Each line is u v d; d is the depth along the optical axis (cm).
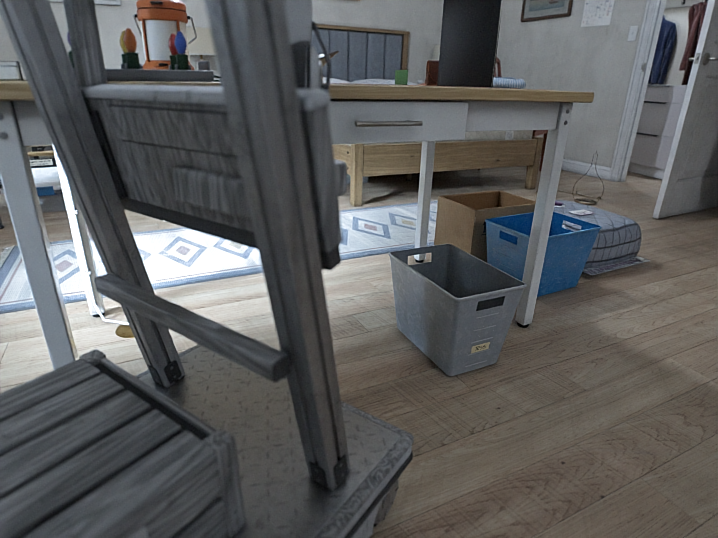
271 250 48.3
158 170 64.2
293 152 43.5
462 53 123.9
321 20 441.4
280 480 69.5
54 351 87.1
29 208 76.9
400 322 144.1
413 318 134.8
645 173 428.7
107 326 144.7
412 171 300.5
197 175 57.7
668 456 98.0
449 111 104.8
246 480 69.3
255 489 67.8
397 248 218.5
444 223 201.0
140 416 60.4
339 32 446.7
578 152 425.3
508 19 475.4
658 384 122.5
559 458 97.3
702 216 292.8
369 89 92.7
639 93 367.8
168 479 50.0
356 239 229.8
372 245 221.6
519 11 460.7
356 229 245.2
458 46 123.8
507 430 105.2
